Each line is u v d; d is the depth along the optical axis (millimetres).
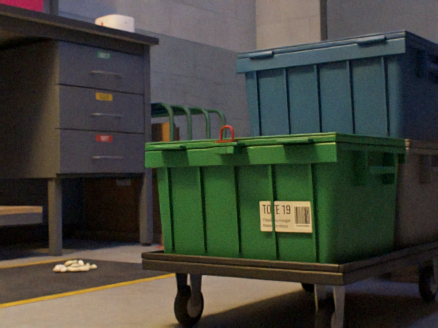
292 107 1525
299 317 1416
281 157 1163
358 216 1197
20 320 1423
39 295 1715
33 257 2614
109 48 2854
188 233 1296
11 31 2476
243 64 1584
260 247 1206
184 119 4220
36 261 2482
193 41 4316
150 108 3038
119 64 2891
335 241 1133
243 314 1459
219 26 4543
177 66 4183
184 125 4219
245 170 1217
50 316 1464
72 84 2679
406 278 1843
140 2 3935
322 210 1133
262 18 4869
